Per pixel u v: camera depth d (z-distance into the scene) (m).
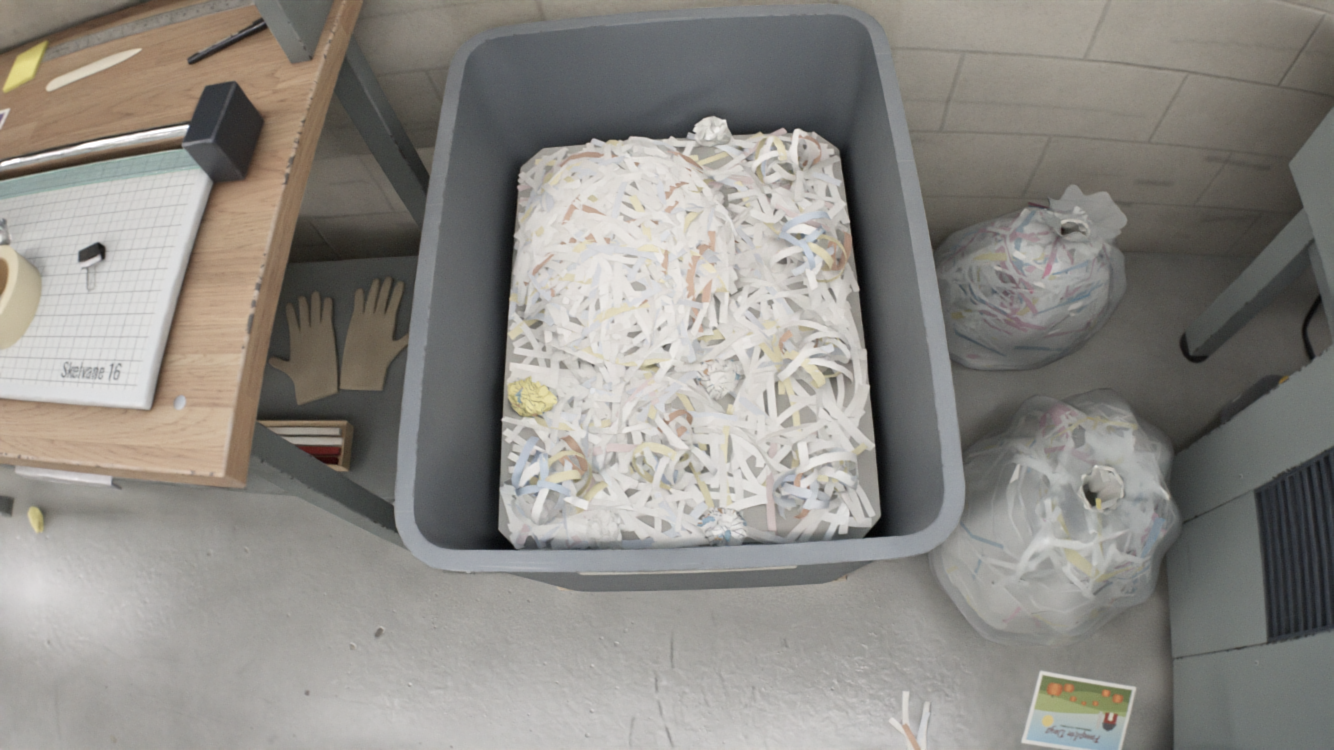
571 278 1.072
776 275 1.158
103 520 1.606
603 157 1.164
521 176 1.247
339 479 1.005
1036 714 1.332
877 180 1.064
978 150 1.381
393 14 1.096
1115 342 1.597
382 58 1.183
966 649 1.396
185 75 0.881
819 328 1.028
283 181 0.793
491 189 1.171
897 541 0.789
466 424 1.018
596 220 1.087
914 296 0.911
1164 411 1.530
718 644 1.441
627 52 1.120
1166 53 1.090
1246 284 1.306
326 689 1.444
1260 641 0.973
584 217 1.088
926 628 1.419
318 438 1.415
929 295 0.886
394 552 1.545
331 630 1.490
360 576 1.530
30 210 0.802
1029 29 1.091
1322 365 0.873
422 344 0.908
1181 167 1.364
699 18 1.064
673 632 1.455
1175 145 1.305
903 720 1.356
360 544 1.555
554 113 1.232
